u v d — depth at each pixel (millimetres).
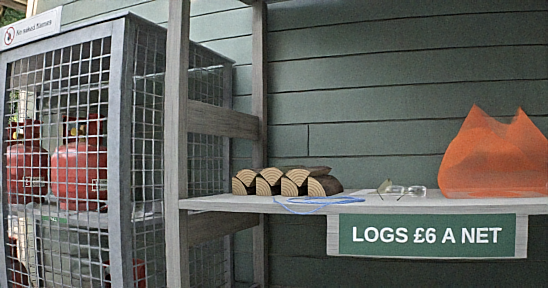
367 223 980
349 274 1656
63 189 1500
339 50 1716
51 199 1992
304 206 1040
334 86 1716
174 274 1174
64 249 2265
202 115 1346
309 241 1727
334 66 1719
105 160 1592
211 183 1908
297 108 1772
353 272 1650
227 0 1924
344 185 1684
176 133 1189
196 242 1287
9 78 1499
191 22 1991
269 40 1835
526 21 1435
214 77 1927
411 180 1586
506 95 1460
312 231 1724
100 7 2240
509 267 1423
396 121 1617
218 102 1795
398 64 1622
